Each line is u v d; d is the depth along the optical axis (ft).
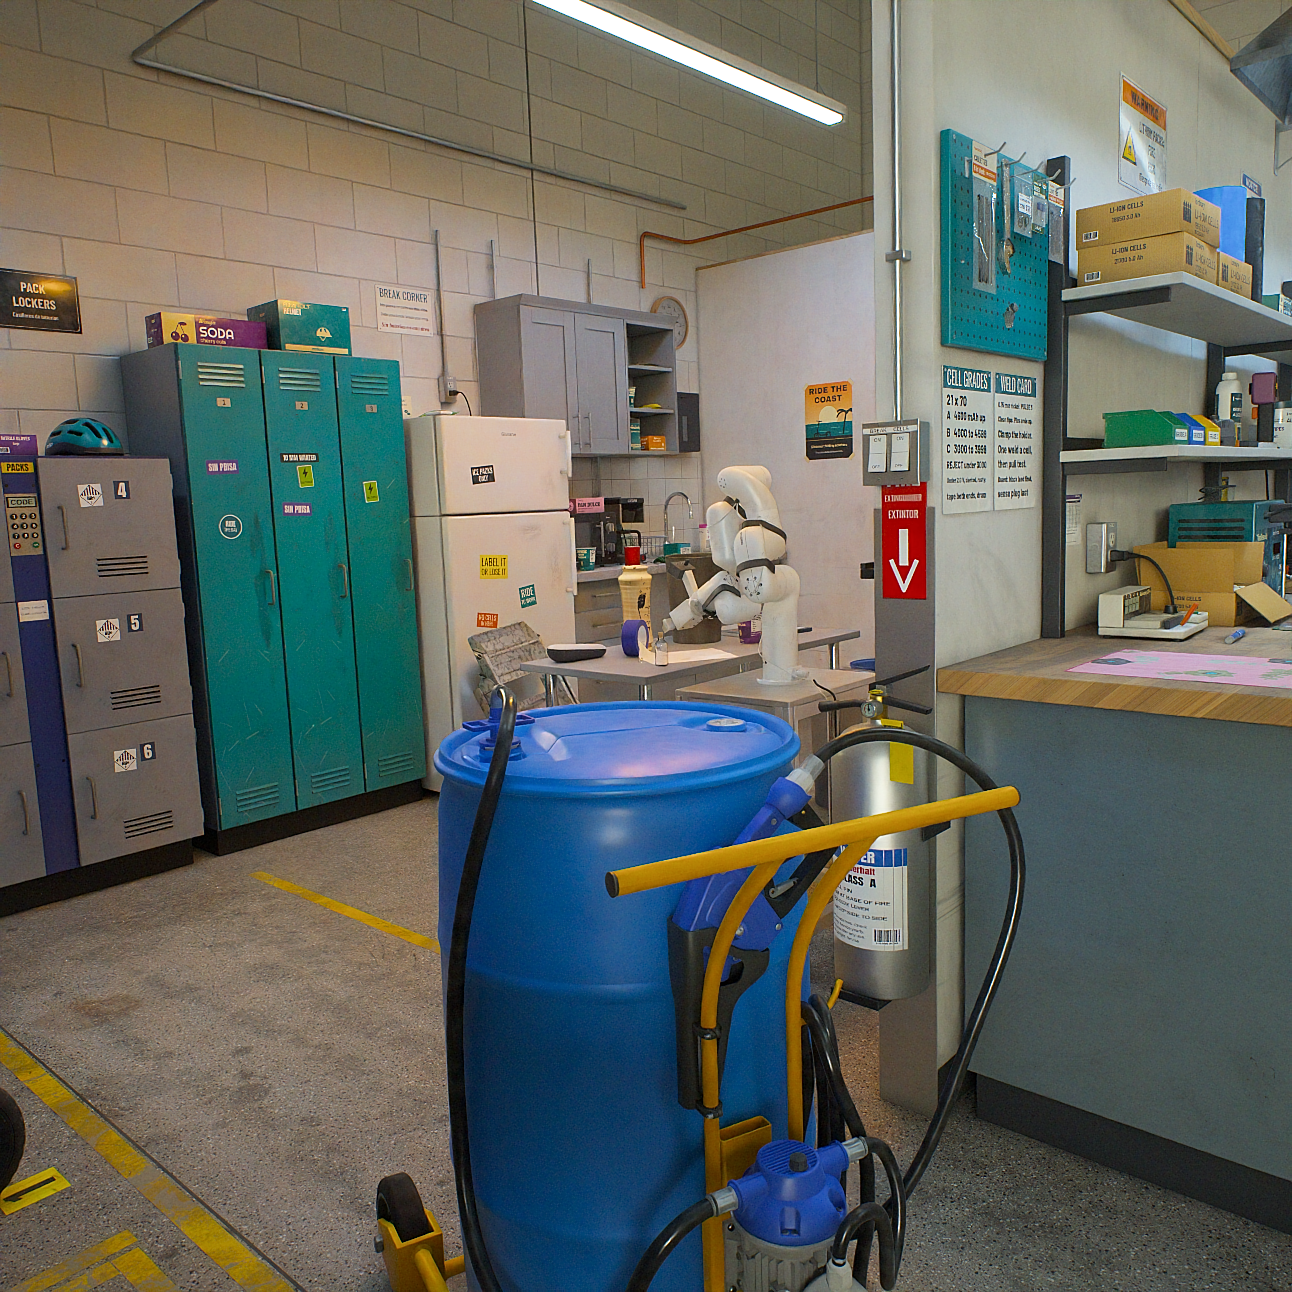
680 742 4.668
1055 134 7.469
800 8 22.924
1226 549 7.864
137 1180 6.654
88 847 11.608
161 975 9.631
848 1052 7.855
